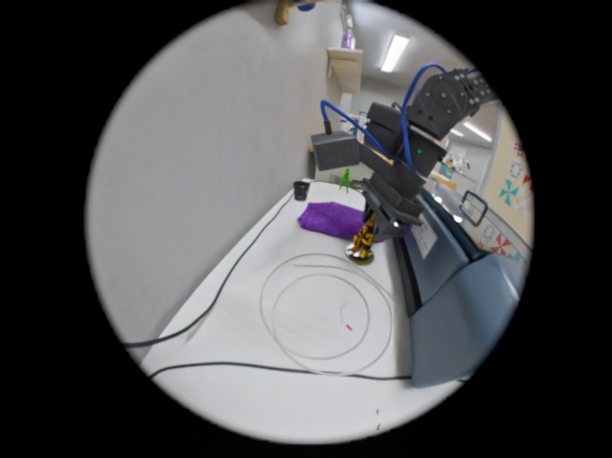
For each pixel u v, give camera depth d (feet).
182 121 0.385
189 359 0.325
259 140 0.935
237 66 0.486
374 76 7.210
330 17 1.092
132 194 0.281
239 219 0.958
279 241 0.996
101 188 0.165
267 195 1.276
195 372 0.291
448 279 0.403
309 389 0.334
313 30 0.920
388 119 0.552
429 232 0.610
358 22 2.397
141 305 0.312
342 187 1.991
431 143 0.489
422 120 0.427
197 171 0.545
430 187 0.871
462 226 0.435
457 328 0.254
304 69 1.153
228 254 0.838
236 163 0.789
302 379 0.366
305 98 1.445
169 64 0.205
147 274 0.360
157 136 0.312
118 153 0.195
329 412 0.255
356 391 0.322
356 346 0.478
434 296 0.438
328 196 1.686
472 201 13.313
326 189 1.859
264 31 0.467
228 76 0.476
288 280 0.752
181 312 0.478
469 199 13.787
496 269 0.240
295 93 1.183
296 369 0.391
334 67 2.164
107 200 0.193
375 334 0.528
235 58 0.444
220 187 0.718
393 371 0.373
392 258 0.952
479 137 8.862
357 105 9.191
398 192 0.629
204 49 0.281
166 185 0.412
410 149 0.548
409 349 0.445
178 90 0.302
